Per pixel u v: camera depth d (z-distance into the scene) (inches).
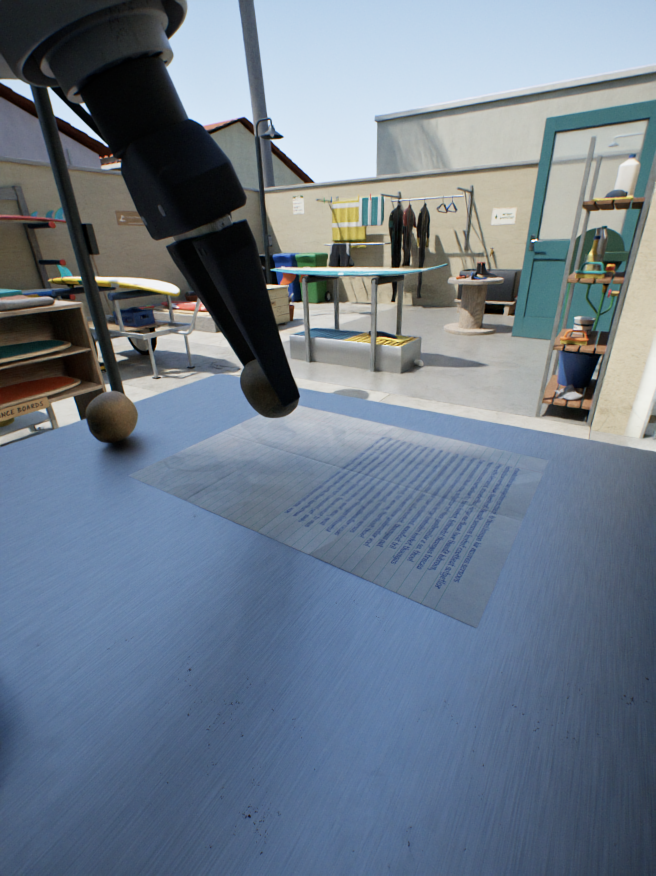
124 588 9.43
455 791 5.83
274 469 14.23
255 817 5.61
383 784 5.92
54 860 5.26
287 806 5.71
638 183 154.83
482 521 11.37
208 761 6.23
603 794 5.76
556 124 162.54
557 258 178.15
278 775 6.05
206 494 12.89
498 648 7.85
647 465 13.97
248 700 7.05
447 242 279.48
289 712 6.86
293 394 12.55
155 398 21.20
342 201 295.87
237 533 11.14
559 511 11.73
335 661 7.67
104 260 248.71
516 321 196.70
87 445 16.31
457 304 291.33
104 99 8.57
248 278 9.79
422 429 17.02
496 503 12.12
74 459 15.25
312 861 5.20
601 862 5.13
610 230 118.23
